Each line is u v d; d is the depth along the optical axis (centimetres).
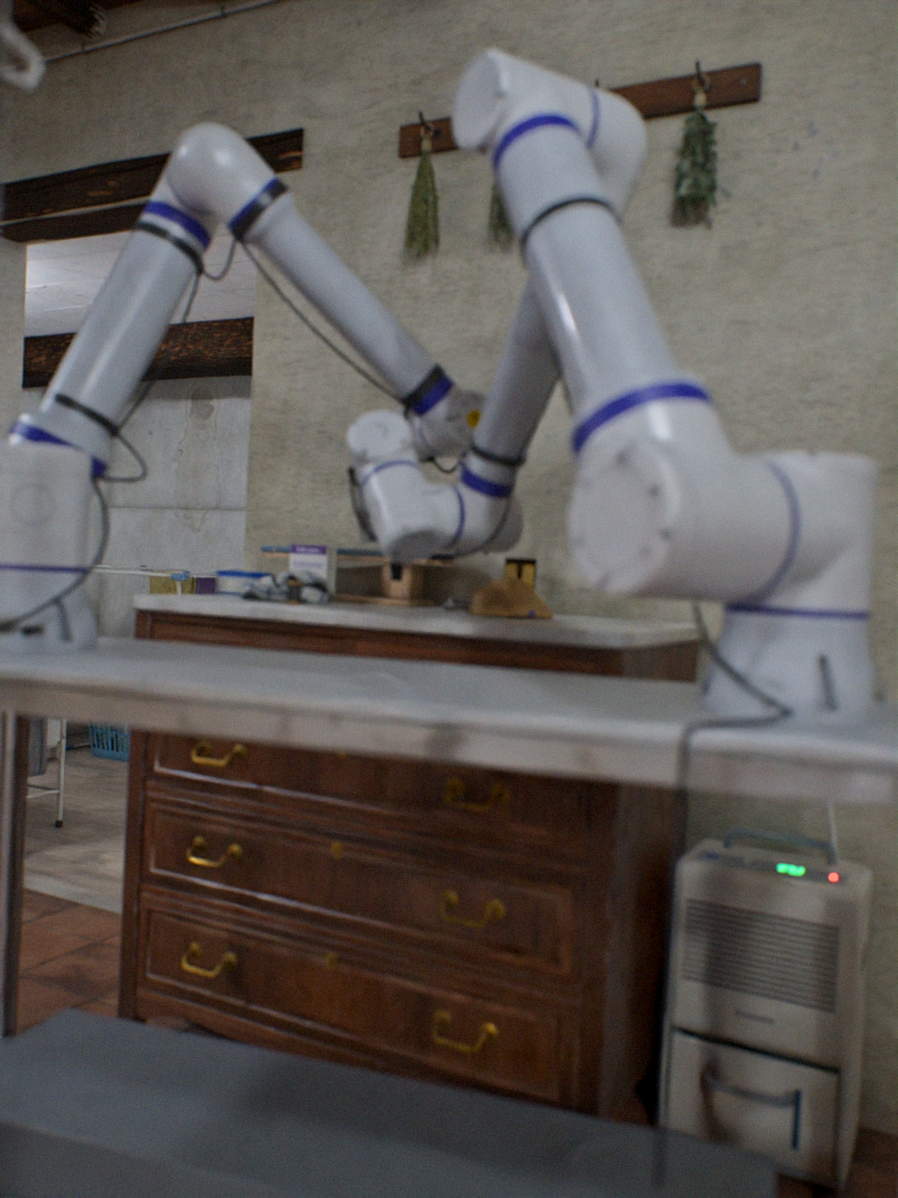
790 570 105.2
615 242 115.1
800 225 193.7
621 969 166.7
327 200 243.3
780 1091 168.8
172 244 165.7
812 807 192.2
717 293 200.9
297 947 185.7
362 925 179.4
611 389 104.4
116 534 561.2
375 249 237.0
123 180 270.2
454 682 128.3
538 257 117.3
